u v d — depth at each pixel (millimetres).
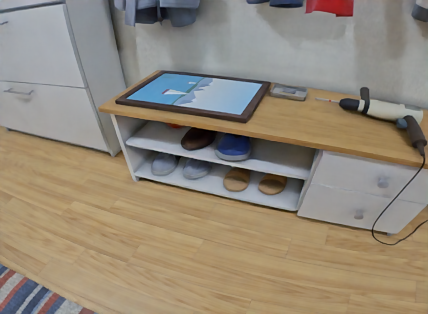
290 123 783
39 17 834
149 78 1021
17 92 1141
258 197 1041
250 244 941
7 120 1432
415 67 789
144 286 809
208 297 778
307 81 978
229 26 915
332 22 788
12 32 924
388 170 702
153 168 1128
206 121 796
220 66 1050
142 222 1025
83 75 999
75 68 969
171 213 1061
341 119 801
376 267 828
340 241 931
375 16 722
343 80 925
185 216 1049
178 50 1053
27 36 918
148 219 1037
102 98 1141
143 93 928
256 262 880
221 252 917
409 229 946
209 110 813
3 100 1298
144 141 1037
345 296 752
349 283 789
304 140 716
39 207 1075
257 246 933
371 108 771
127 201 1111
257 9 838
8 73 1120
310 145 719
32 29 885
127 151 1071
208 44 994
